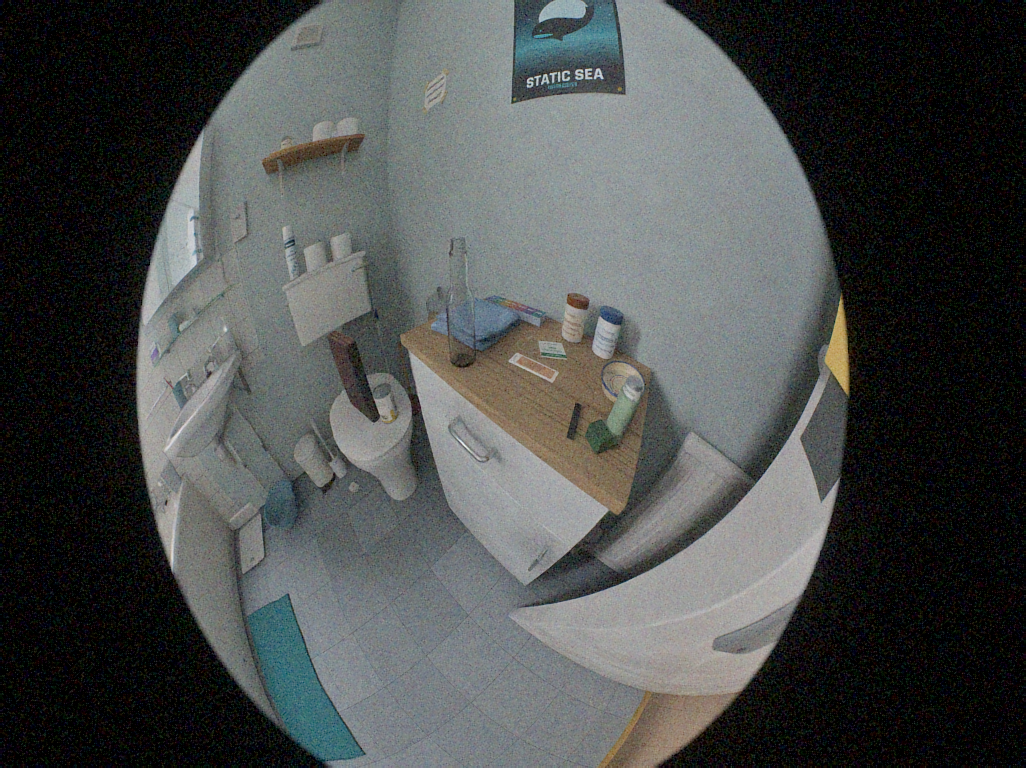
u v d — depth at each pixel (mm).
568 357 360
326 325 726
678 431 345
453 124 412
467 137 413
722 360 225
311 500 793
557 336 419
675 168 163
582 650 155
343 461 960
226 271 263
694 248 206
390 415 686
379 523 810
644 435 421
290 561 500
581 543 752
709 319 228
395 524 822
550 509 281
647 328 341
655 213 237
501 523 456
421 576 667
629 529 467
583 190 315
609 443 207
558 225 391
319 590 475
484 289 634
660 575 61
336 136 387
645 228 265
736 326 181
